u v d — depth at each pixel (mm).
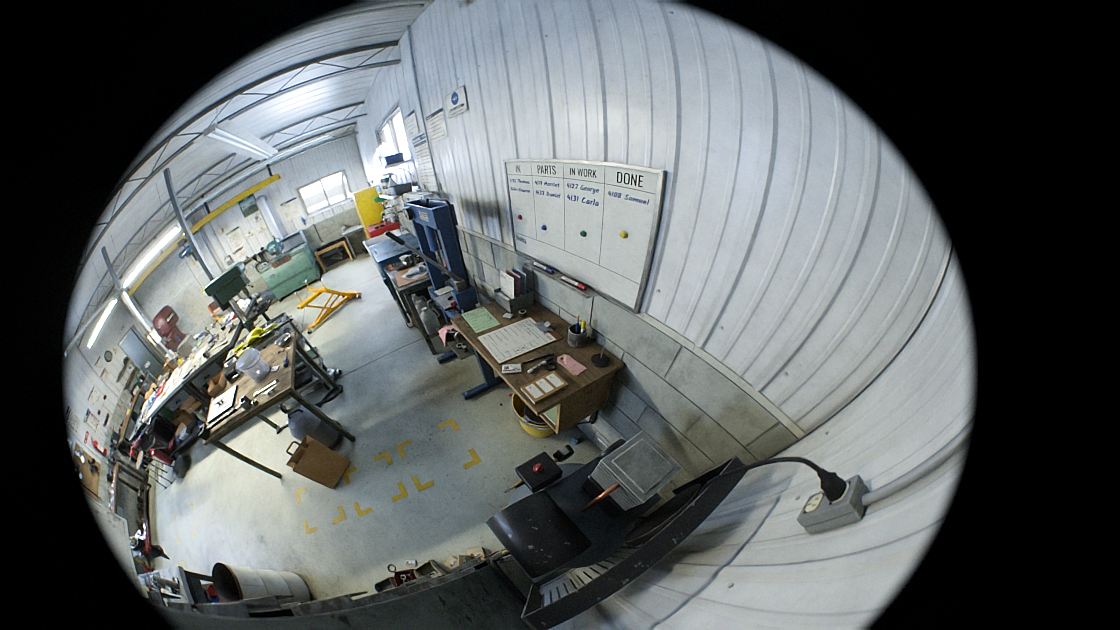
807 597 76
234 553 1055
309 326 3063
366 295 3599
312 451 1478
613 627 311
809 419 450
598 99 393
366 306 3364
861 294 224
